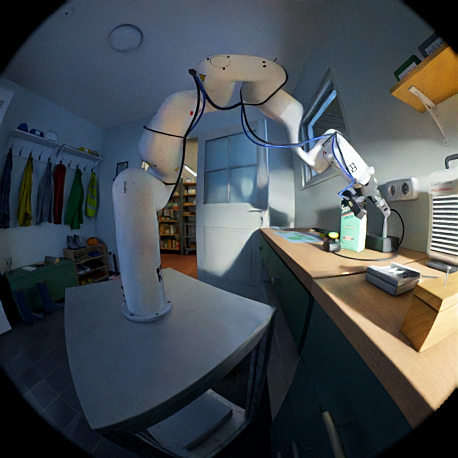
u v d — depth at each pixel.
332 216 1.018
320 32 0.566
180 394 0.119
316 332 0.229
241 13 0.536
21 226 0.725
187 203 3.823
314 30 0.593
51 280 0.952
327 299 0.200
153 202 0.286
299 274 0.350
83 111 1.330
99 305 0.270
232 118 1.920
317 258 0.398
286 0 0.354
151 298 0.281
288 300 0.419
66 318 0.179
